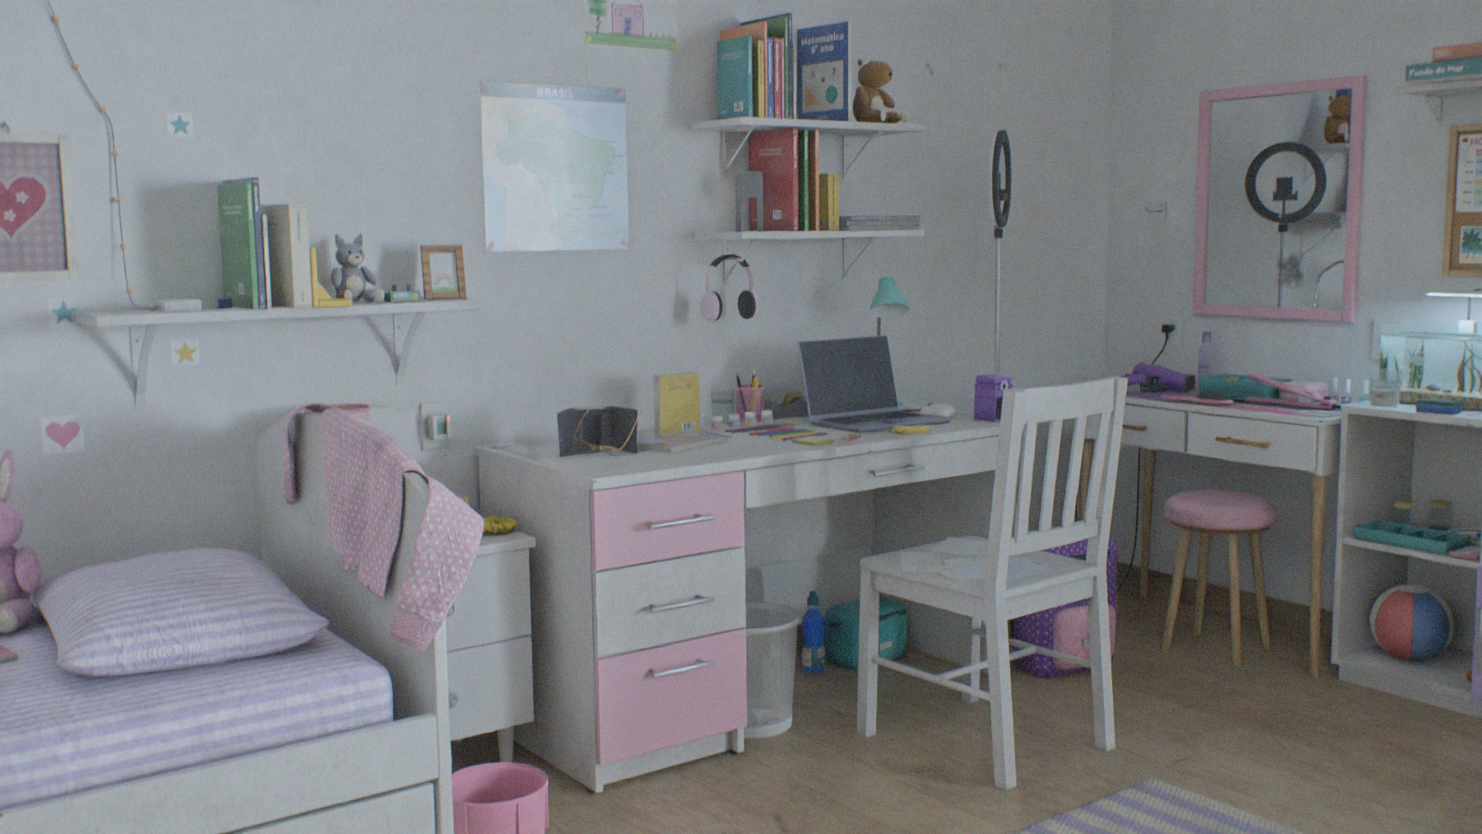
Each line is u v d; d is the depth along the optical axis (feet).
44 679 8.018
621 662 10.427
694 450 11.325
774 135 12.679
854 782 10.708
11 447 9.701
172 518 10.369
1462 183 12.789
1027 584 10.670
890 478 11.837
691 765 11.084
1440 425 13.102
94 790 7.150
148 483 10.247
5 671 8.195
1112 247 16.110
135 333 10.085
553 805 10.349
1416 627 12.474
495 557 10.463
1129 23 15.663
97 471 10.037
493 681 10.554
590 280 12.237
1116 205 16.015
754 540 13.383
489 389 11.771
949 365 14.882
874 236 13.097
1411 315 13.332
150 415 10.210
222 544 10.600
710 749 11.191
